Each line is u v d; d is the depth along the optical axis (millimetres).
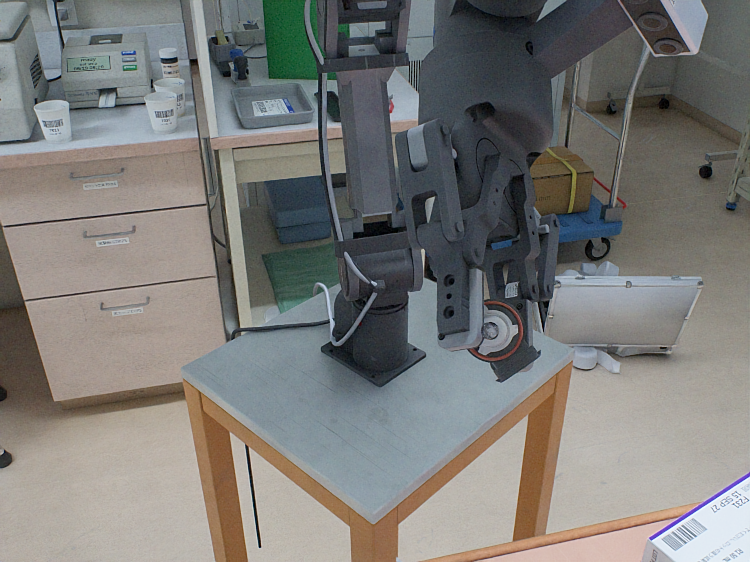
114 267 1847
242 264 1834
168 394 2151
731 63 3666
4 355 2311
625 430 2013
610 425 2030
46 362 1936
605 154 3604
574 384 2175
